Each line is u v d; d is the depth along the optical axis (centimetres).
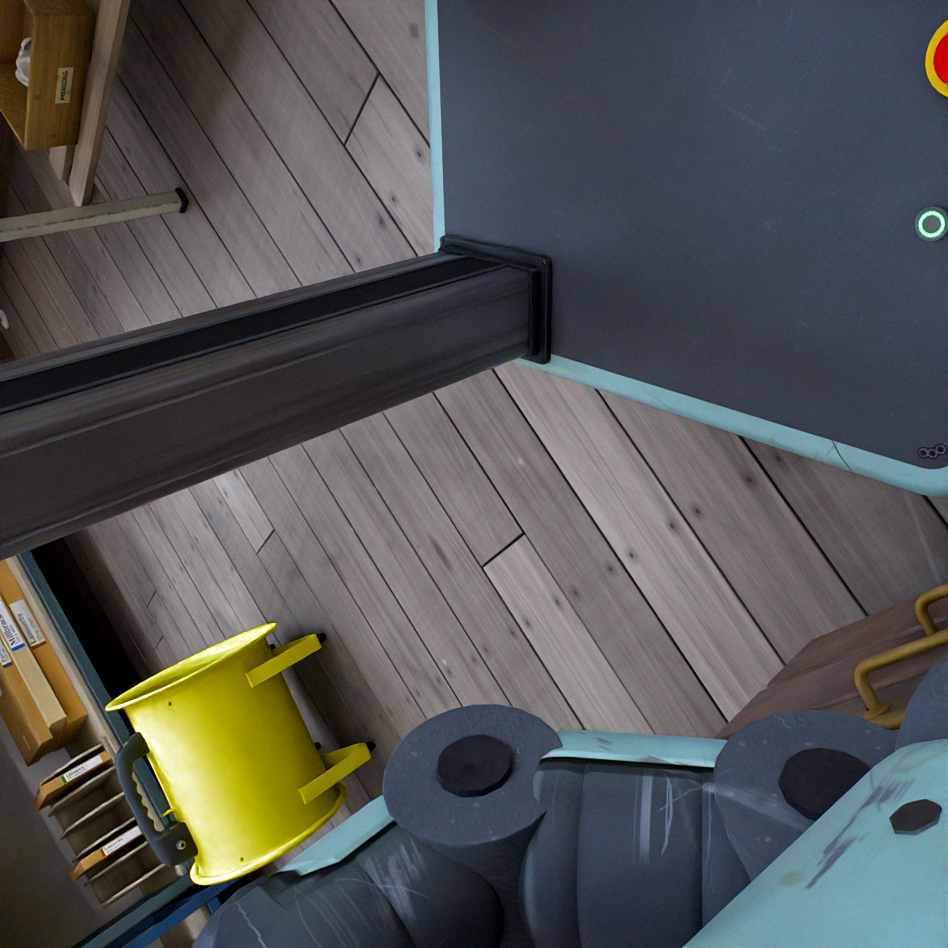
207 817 178.0
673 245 71.9
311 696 212.3
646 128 70.1
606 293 78.2
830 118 60.1
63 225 160.4
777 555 106.6
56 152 163.8
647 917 6.1
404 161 128.8
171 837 178.9
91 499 57.1
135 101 176.6
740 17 62.1
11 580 279.0
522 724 7.2
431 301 73.7
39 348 264.1
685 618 120.3
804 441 69.7
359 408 71.4
